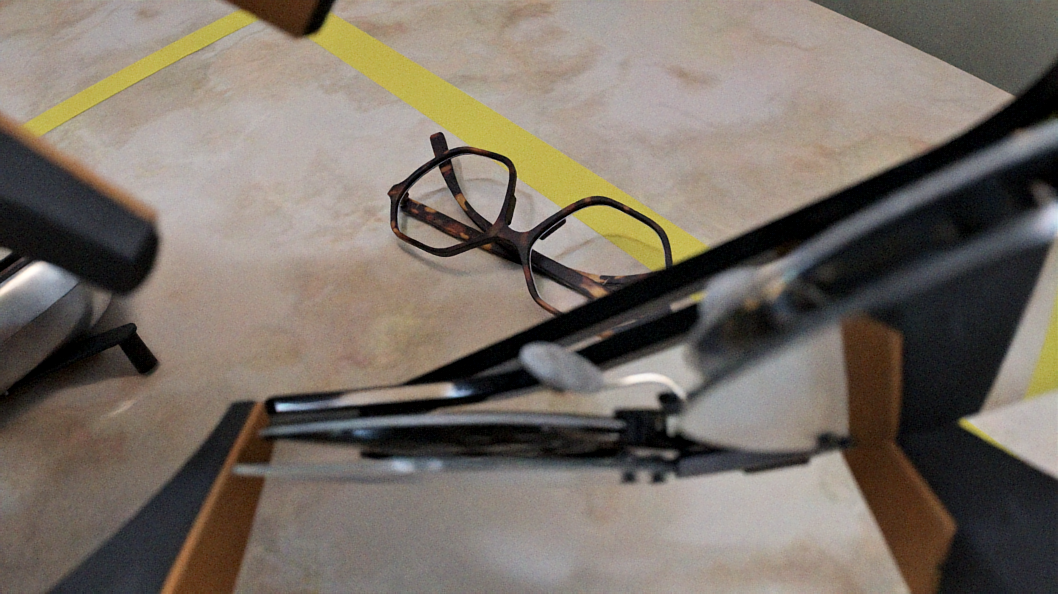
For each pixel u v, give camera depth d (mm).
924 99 381
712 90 398
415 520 259
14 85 484
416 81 426
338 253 344
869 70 401
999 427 258
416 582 244
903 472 79
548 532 252
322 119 412
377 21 475
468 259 334
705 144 370
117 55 489
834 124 373
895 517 82
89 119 441
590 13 458
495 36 450
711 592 234
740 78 403
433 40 453
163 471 278
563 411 281
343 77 437
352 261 340
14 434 294
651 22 446
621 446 86
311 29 79
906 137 363
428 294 324
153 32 504
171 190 386
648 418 88
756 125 377
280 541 257
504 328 308
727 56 417
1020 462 75
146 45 493
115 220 55
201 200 378
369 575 247
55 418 298
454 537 253
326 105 420
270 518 263
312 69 446
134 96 451
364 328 315
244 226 362
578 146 377
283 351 311
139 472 279
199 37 489
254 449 103
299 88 434
